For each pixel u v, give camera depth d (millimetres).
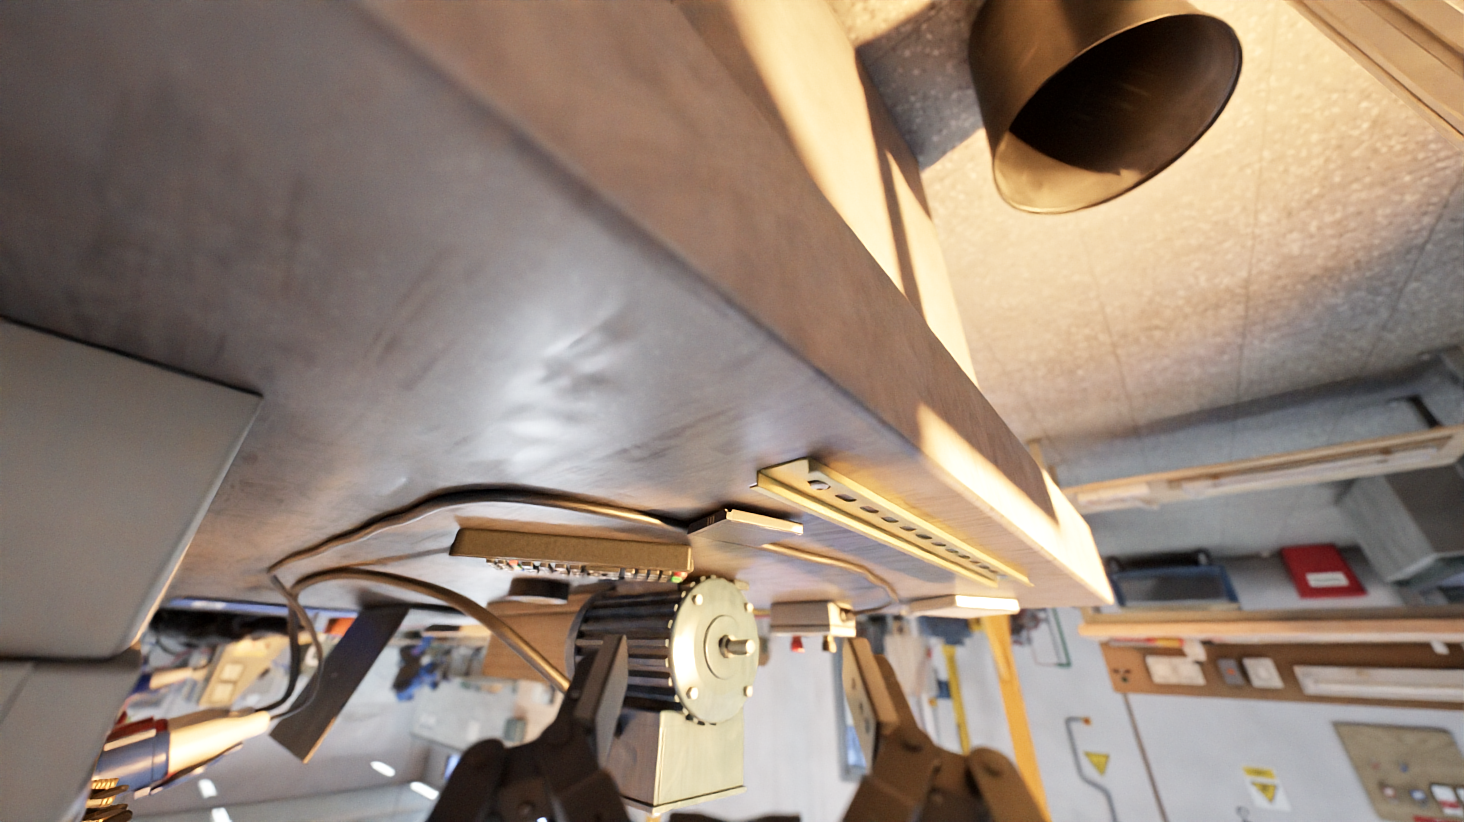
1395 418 1841
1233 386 1677
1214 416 1874
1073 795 4103
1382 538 2351
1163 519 3123
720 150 131
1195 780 3693
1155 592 4238
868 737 138
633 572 331
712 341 124
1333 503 2736
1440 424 1632
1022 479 343
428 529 329
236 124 76
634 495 245
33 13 64
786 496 217
